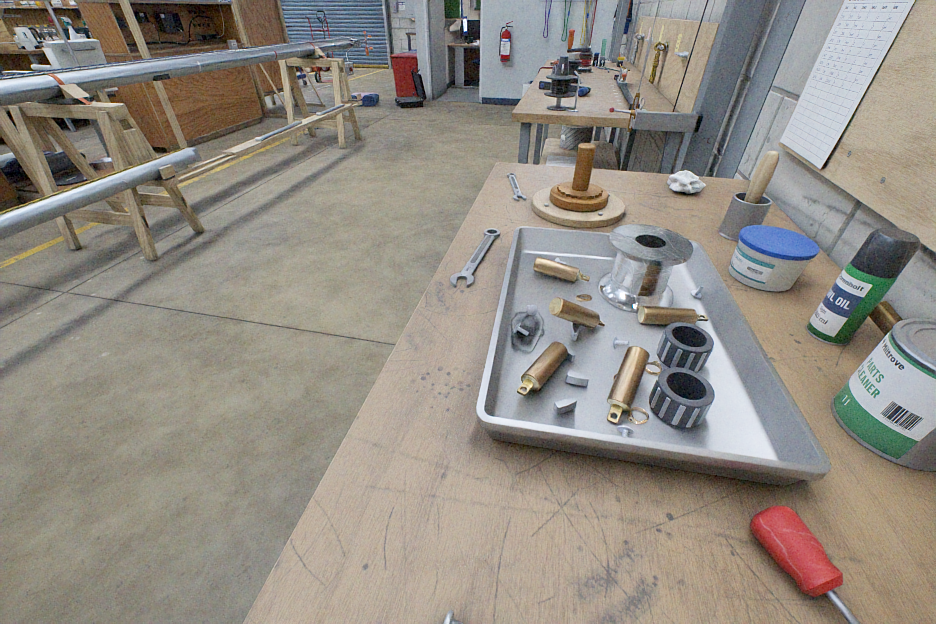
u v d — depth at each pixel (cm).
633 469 38.0
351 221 292.3
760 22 115.2
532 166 111.4
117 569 110.3
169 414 152.7
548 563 31.5
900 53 61.6
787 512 31.2
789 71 96.5
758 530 31.6
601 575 30.8
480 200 91.4
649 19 275.5
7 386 163.5
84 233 275.2
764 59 110.1
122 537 117.0
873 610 29.0
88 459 137.2
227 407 155.5
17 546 114.8
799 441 36.5
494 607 29.1
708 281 58.9
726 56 115.1
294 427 148.3
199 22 467.4
